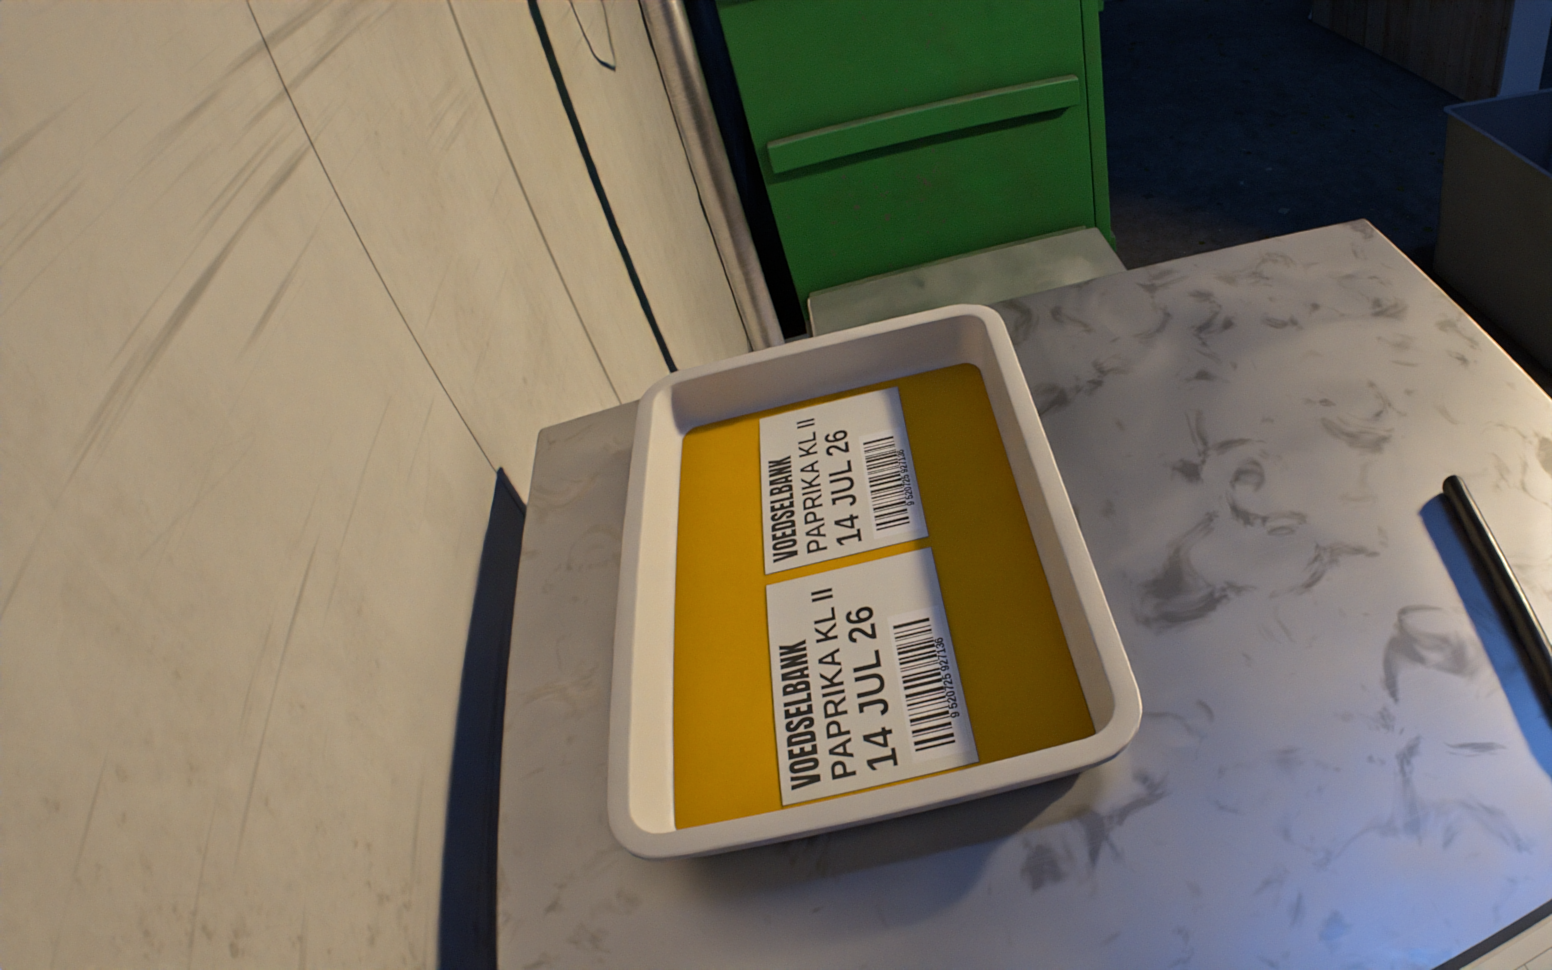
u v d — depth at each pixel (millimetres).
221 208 248
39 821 125
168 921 155
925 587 363
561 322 637
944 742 314
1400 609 341
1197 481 398
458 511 405
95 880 136
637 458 396
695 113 779
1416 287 485
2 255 143
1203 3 3578
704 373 435
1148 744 313
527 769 320
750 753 316
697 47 1927
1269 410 425
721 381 439
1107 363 459
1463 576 348
